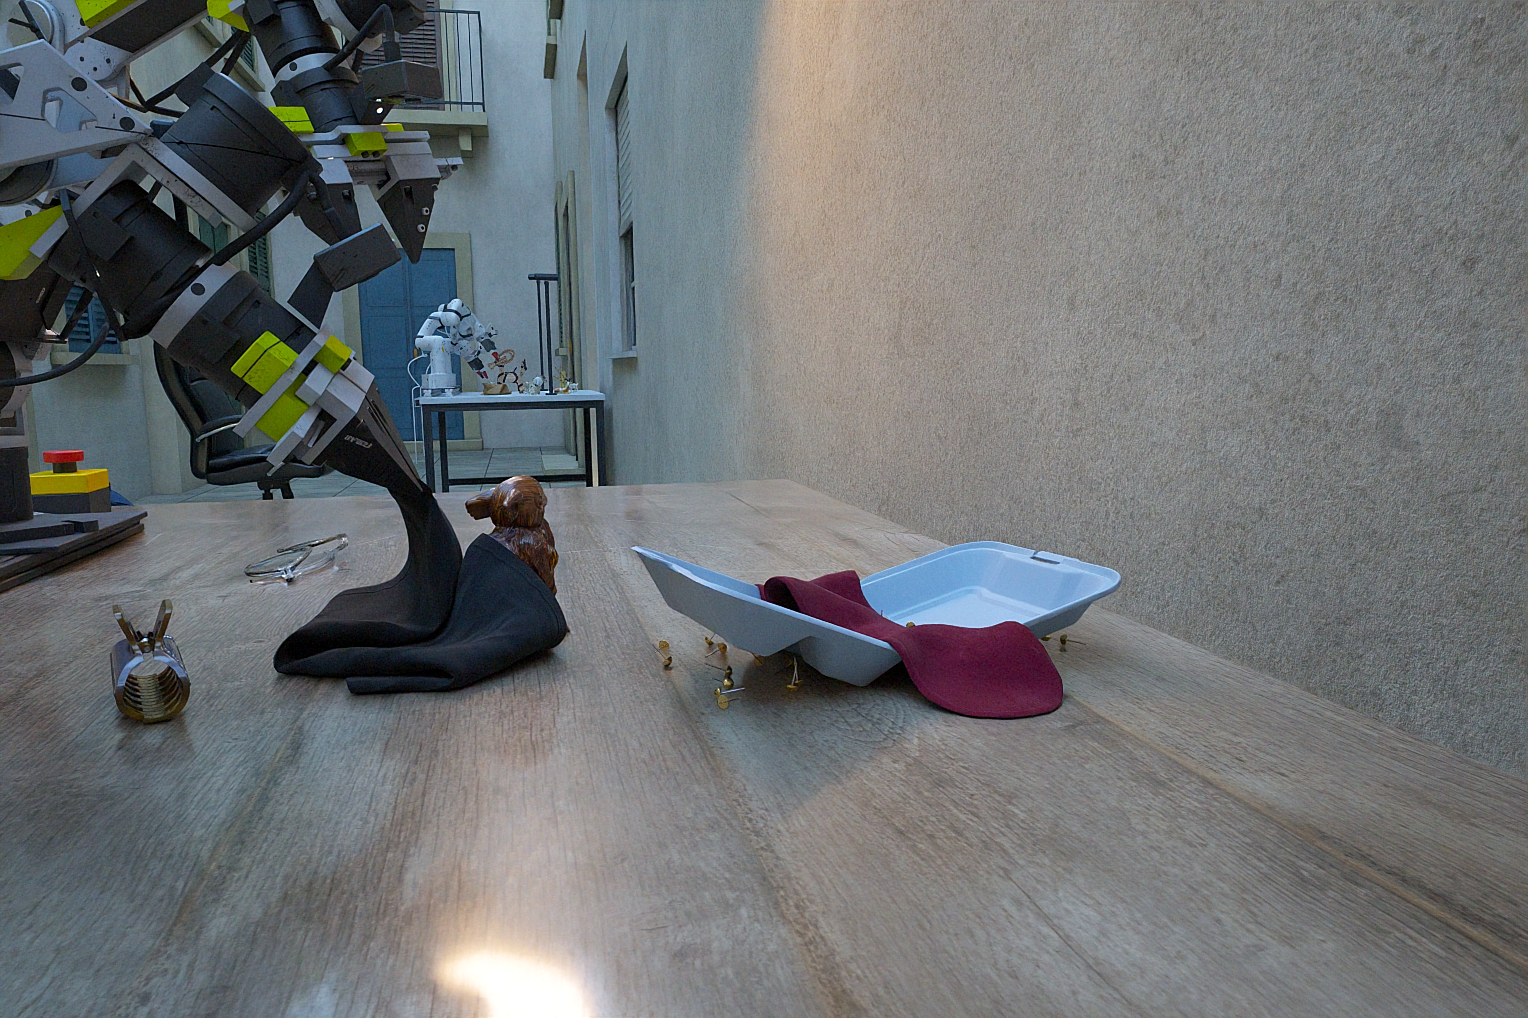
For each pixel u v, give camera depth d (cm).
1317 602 68.4
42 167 56.8
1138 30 84.9
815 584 62.4
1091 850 36.9
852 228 158.5
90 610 77.0
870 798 41.6
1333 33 65.0
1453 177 57.1
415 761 46.3
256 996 29.0
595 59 595.1
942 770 44.3
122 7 85.2
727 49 241.7
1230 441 76.1
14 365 96.4
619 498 137.4
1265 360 72.2
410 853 37.5
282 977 29.9
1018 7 104.5
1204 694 53.7
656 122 362.4
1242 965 29.8
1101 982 29.1
